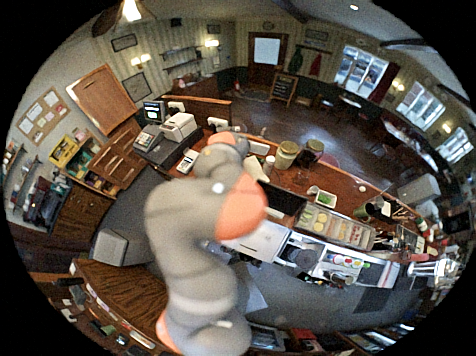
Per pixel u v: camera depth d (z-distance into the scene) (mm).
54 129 529
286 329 797
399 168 2128
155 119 744
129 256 892
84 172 1047
